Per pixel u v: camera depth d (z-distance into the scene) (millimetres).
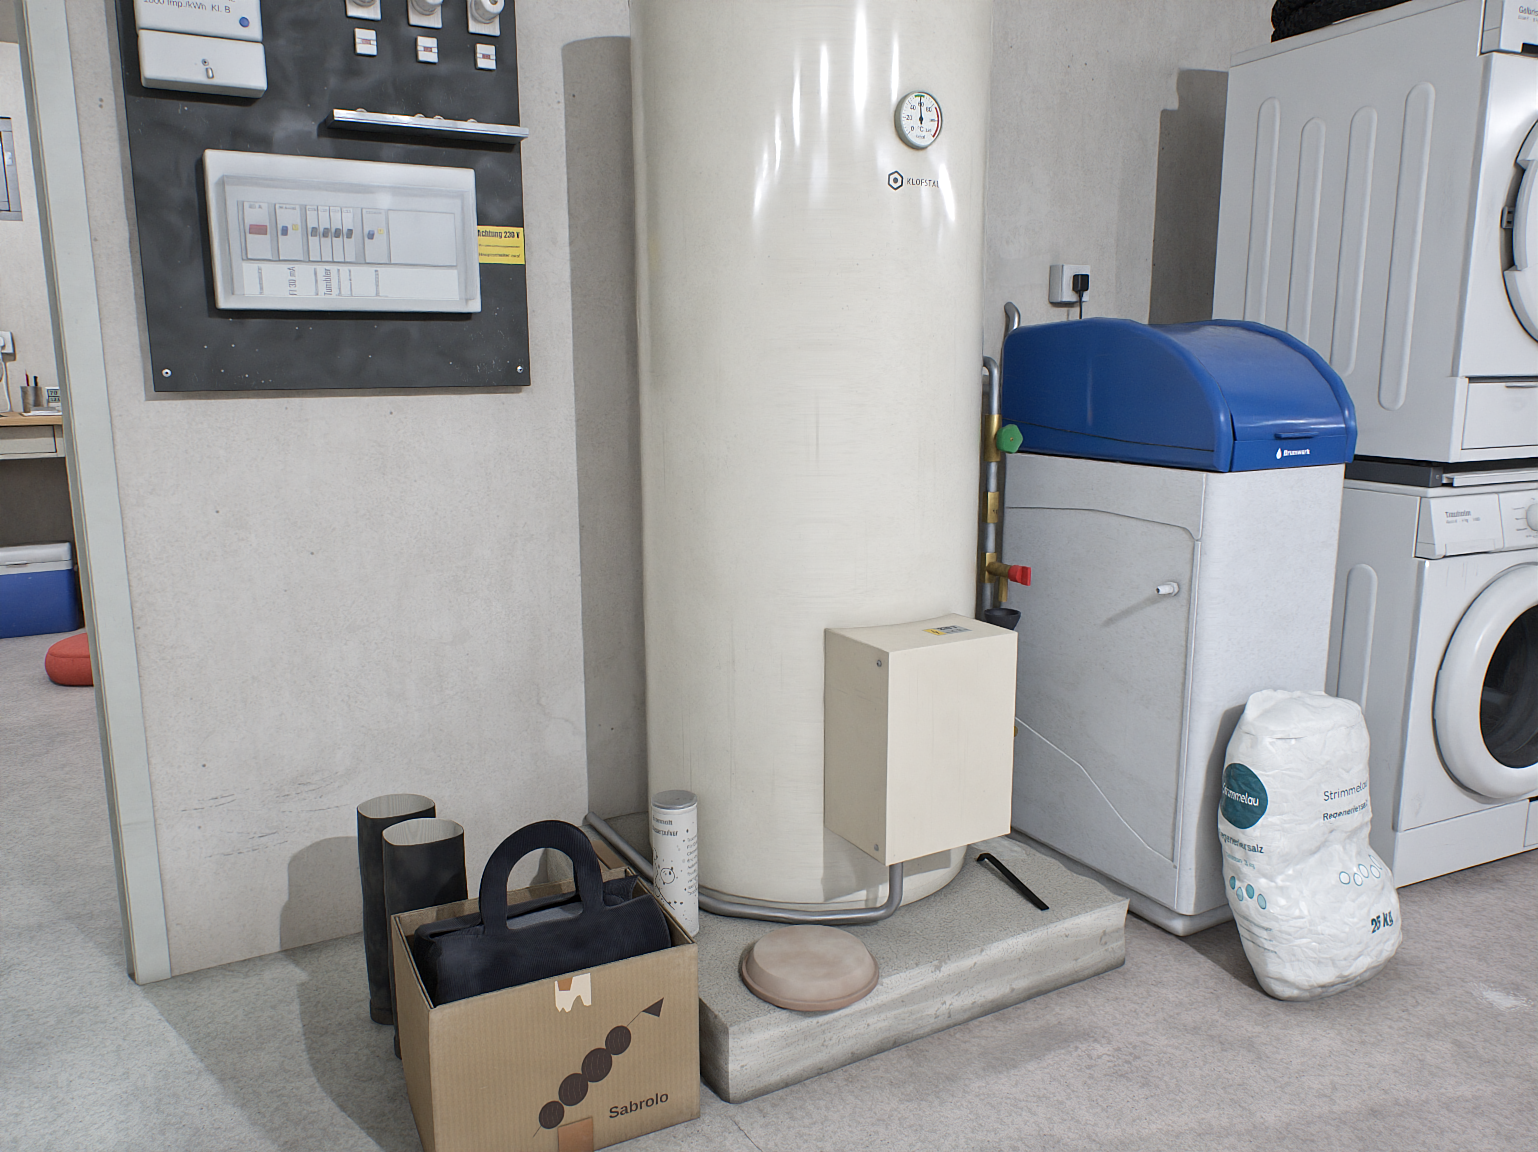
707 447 1861
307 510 2018
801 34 1695
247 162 1800
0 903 2306
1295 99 2356
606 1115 1578
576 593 2291
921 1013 1828
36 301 4723
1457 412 2105
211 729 1999
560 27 2098
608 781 2394
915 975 1811
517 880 2328
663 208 1854
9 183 4640
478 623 2203
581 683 2328
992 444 2216
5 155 4616
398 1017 1701
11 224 4640
